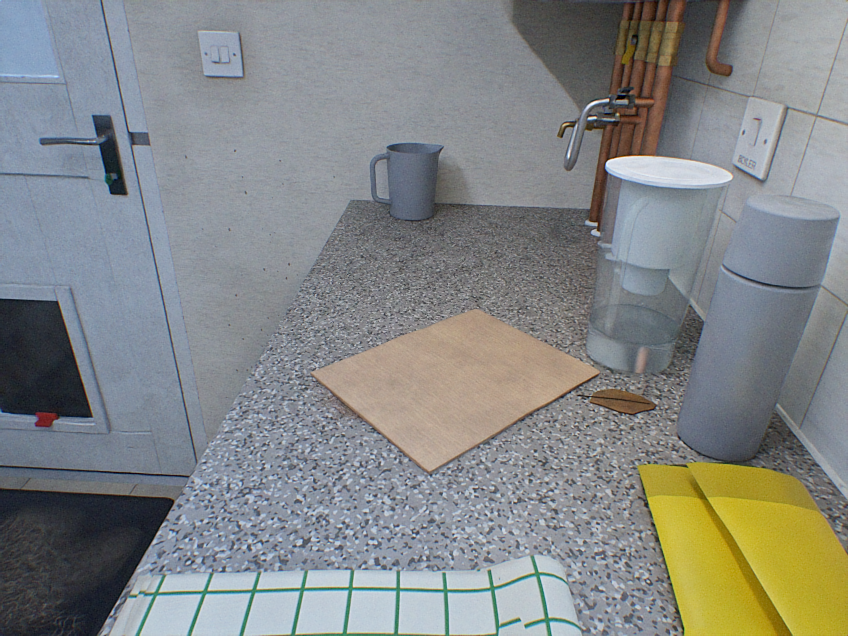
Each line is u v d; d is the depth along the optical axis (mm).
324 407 636
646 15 924
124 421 1701
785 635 396
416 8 1156
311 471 547
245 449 572
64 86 1261
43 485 1745
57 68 1246
